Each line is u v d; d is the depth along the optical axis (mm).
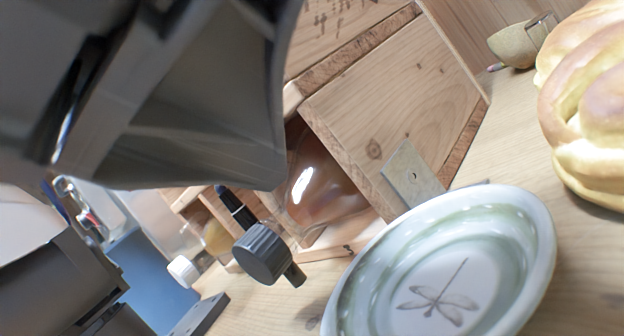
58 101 74
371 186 173
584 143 101
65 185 3327
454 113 244
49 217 213
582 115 99
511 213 122
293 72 165
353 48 200
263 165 129
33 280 206
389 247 161
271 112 104
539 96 127
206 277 496
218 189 228
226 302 313
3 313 197
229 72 92
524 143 191
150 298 352
